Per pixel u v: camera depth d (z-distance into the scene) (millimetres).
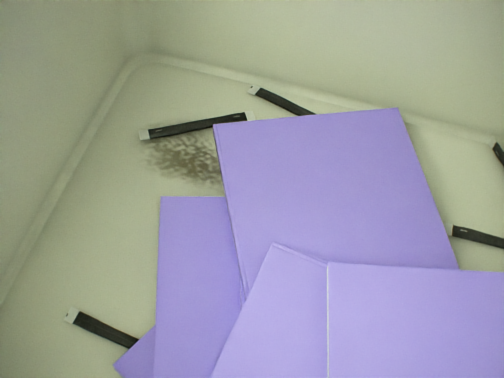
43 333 487
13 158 484
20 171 499
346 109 629
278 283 458
